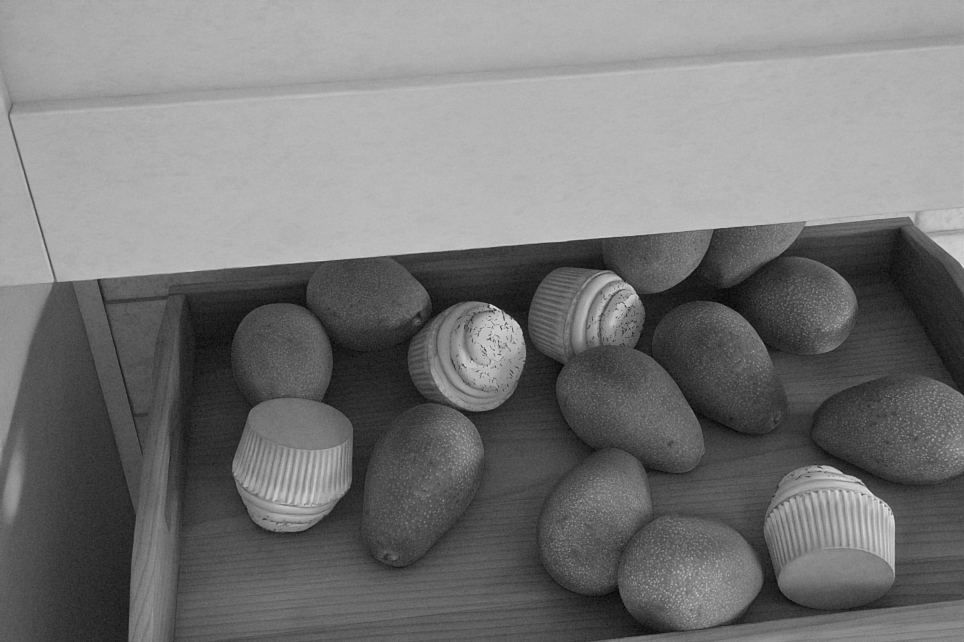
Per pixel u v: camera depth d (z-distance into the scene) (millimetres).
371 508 691
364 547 715
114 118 470
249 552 714
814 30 489
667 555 623
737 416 755
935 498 735
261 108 474
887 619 628
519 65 483
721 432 777
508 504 736
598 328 781
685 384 763
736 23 483
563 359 799
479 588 692
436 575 699
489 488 746
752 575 644
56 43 459
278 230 505
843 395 741
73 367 887
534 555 708
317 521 719
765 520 677
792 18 485
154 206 493
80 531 870
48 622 781
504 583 694
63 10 453
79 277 508
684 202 518
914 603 681
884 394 719
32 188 483
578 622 674
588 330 781
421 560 707
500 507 735
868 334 842
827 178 519
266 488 696
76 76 467
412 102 479
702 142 503
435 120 484
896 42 493
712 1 477
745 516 727
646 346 837
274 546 716
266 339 761
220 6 458
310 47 470
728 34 486
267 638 671
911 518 724
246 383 760
